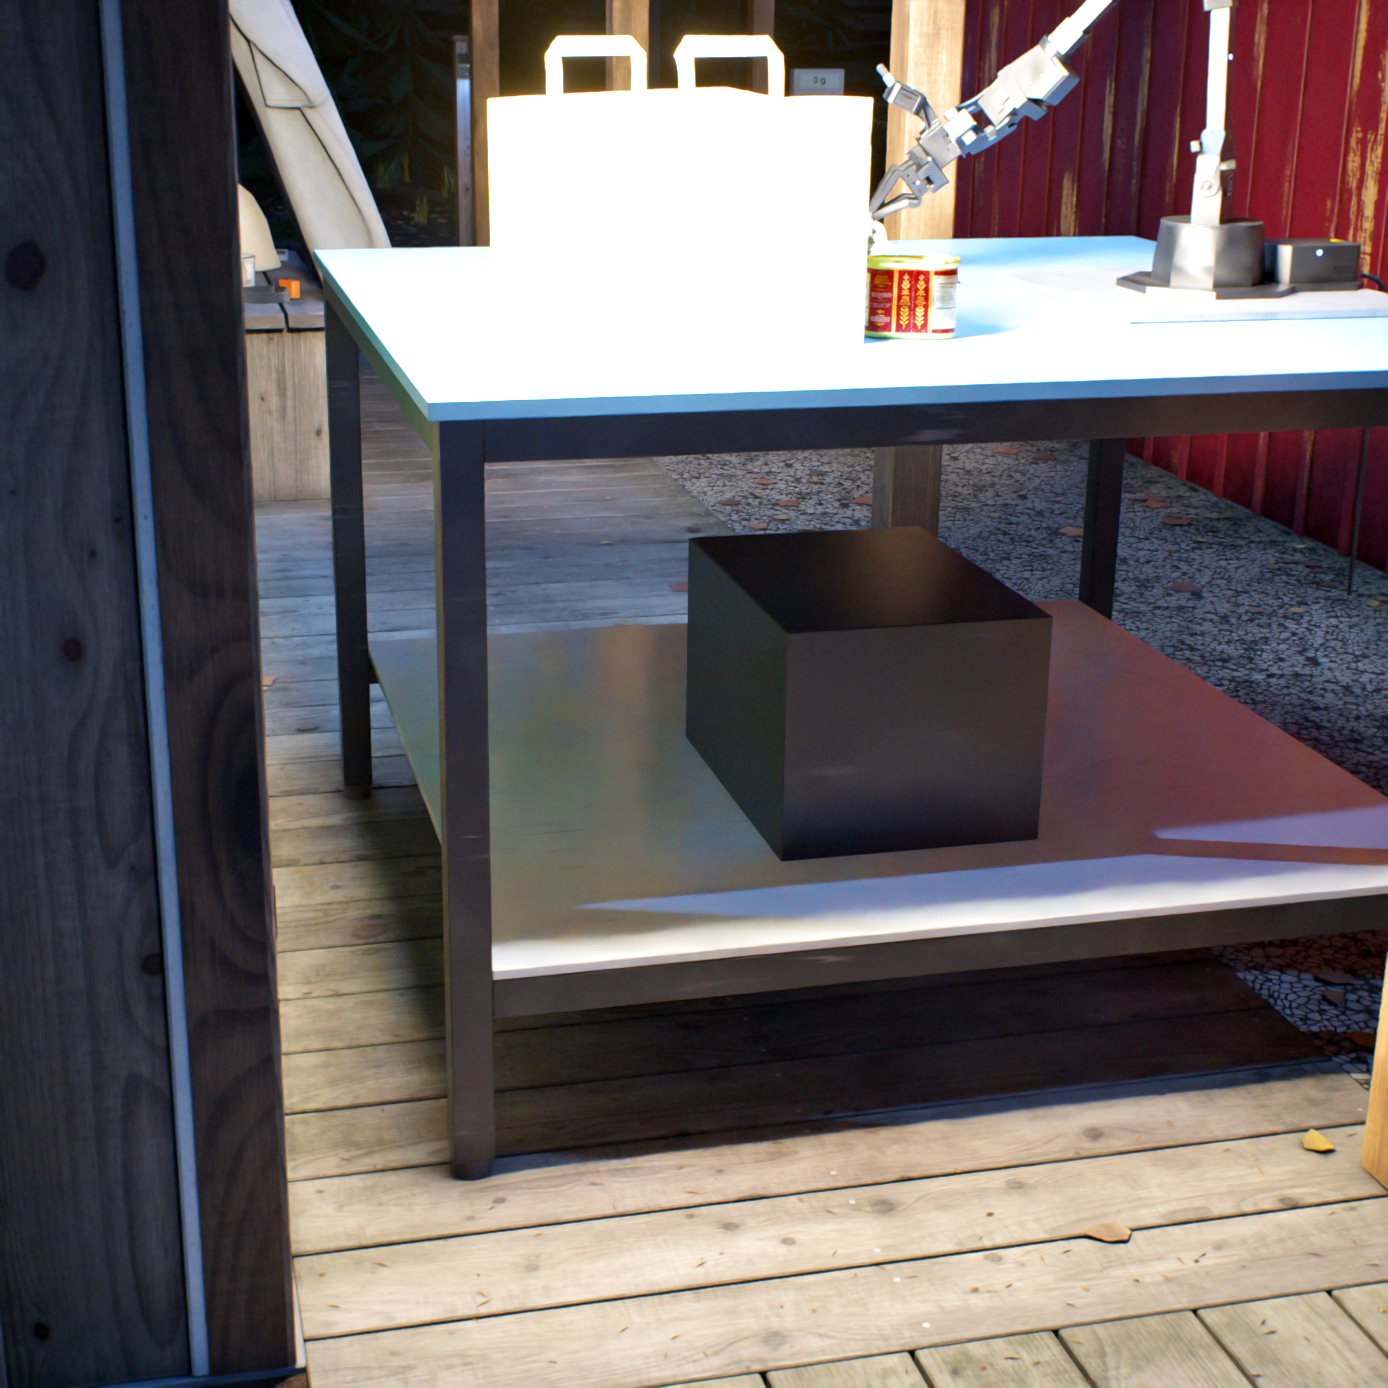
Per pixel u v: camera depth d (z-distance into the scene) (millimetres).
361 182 5013
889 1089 2393
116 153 1559
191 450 1636
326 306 2992
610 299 2065
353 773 3211
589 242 2072
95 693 1684
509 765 2694
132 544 1656
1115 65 5612
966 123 2679
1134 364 2165
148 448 1629
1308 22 4690
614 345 2071
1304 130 4748
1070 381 2080
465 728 2050
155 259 1587
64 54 1536
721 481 5335
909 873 2380
